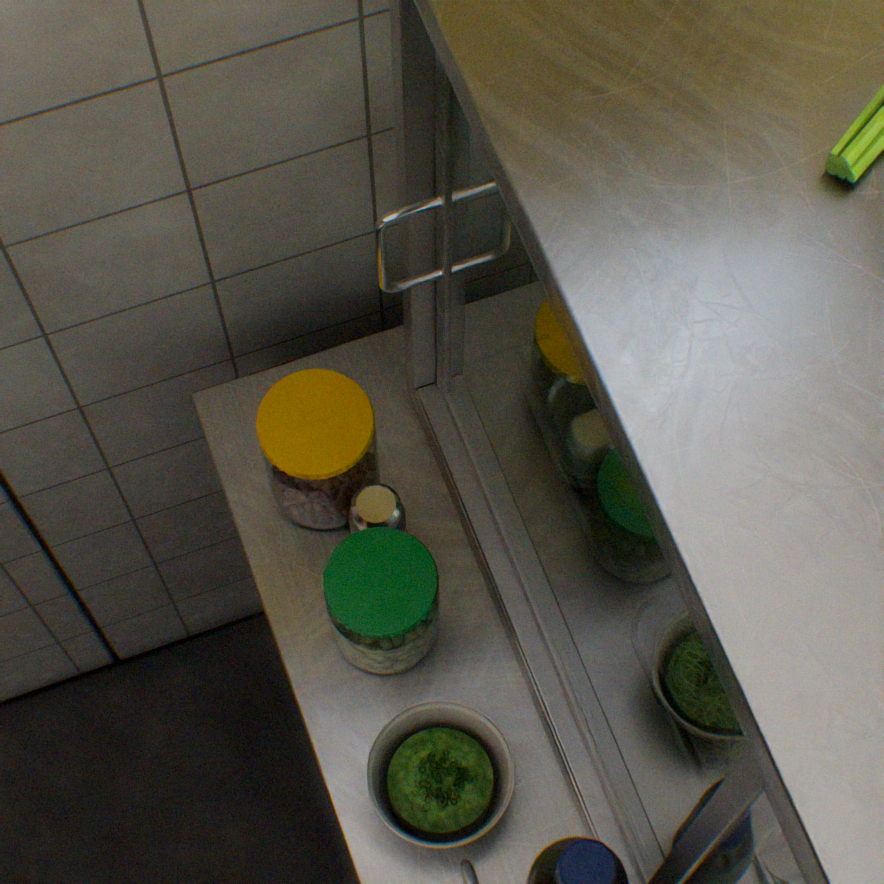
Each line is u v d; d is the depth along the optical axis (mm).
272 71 1221
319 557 1408
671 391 792
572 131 850
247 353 1595
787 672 737
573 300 811
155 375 1569
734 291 813
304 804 2170
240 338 1564
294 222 1416
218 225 1378
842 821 711
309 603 1391
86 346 1476
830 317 808
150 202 1314
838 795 715
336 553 1287
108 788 2178
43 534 1797
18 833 2154
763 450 780
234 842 2150
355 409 1325
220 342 1557
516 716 1354
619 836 1278
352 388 1333
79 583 1954
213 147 1278
